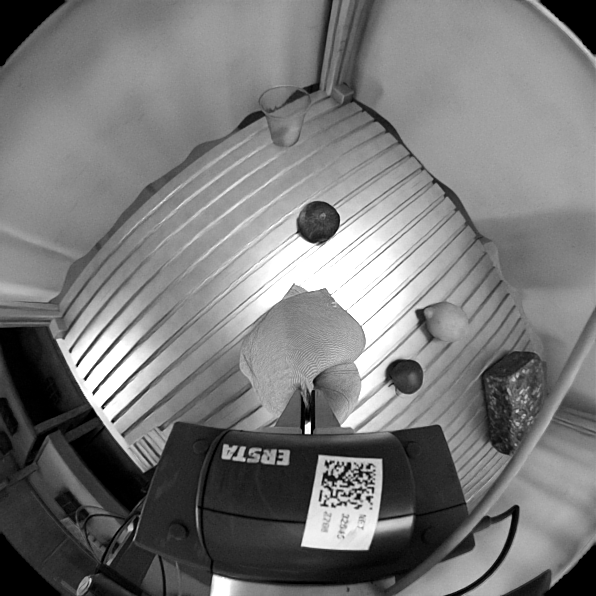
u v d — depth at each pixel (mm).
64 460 530
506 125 254
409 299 491
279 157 505
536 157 250
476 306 499
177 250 475
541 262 367
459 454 482
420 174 507
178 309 470
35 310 362
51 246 347
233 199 484
